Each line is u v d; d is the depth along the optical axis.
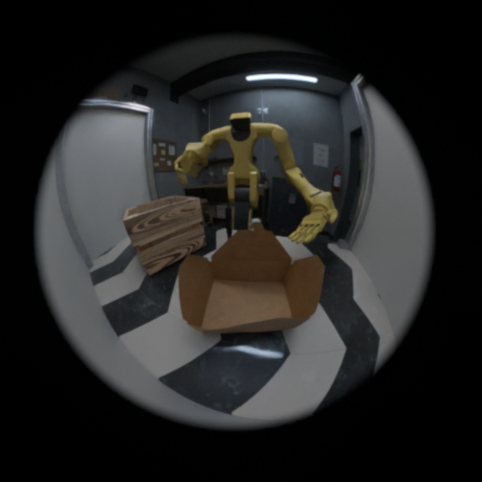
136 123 0.325
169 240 0.315
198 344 0.141
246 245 0.259
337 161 1.214
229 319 0.196
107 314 0.125
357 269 0.260
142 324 0.148
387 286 0.108
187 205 0.332
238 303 0.233
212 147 0.631
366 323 0.091
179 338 0.145
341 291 0.209
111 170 0.324
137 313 0.169
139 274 0.286
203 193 2.404
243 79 0.774
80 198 0.191
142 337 0.121
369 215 0.251
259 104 1.185
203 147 0.402
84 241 0.237
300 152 1.431
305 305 0.162
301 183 0.485
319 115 0.919
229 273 0.290
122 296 0.195
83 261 0.201
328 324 0.143
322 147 1.219
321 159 1.332
